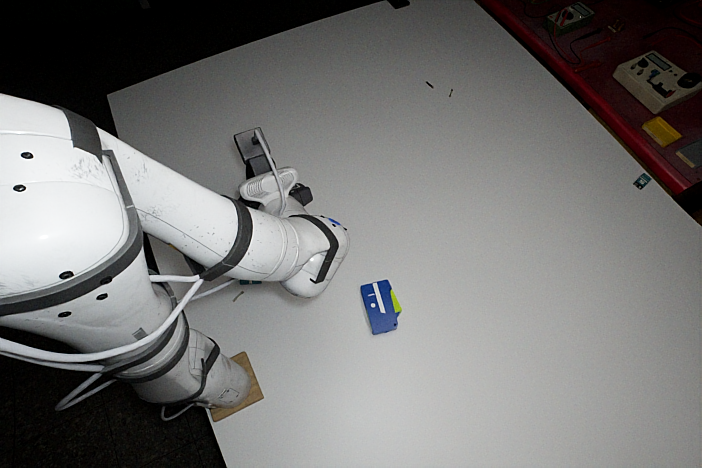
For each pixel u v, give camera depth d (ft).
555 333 2.978
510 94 4.020
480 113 3.905
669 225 3.381
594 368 2.865
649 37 4.521
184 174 3.582
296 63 4.195
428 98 3.986
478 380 2.833
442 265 3.211
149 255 6.185
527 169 3.620
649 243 3.305
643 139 3.872
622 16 4.688
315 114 3.890
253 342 2.943
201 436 5.090
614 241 3.311
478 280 3.158
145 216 0.975
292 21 8.588
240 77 4.106
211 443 5.056
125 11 8.744
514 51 4.306
